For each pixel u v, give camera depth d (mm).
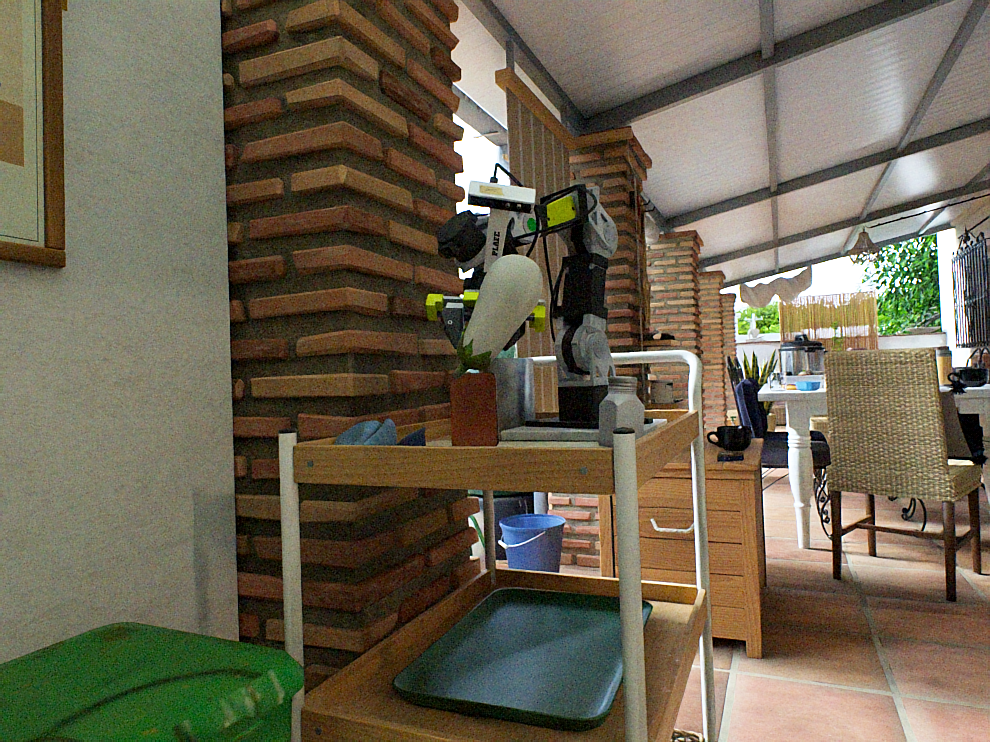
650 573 2157
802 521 3194
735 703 1761
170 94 1016
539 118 2634
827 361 2687
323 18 1038
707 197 5116
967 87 3930
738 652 2076
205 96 1079
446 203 1369
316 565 1061
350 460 769
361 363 1068
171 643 736
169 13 1021
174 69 1025
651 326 5378
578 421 1076
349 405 1035
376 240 1123
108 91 921
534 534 2736
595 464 650
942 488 2446
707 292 7559
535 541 2740
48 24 832
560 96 2866
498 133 3045
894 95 3810
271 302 1076
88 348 879
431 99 1328
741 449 2346
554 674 917
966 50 3395
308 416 1050
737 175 4711
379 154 1109
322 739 785
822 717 1675
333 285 1048
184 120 1038
